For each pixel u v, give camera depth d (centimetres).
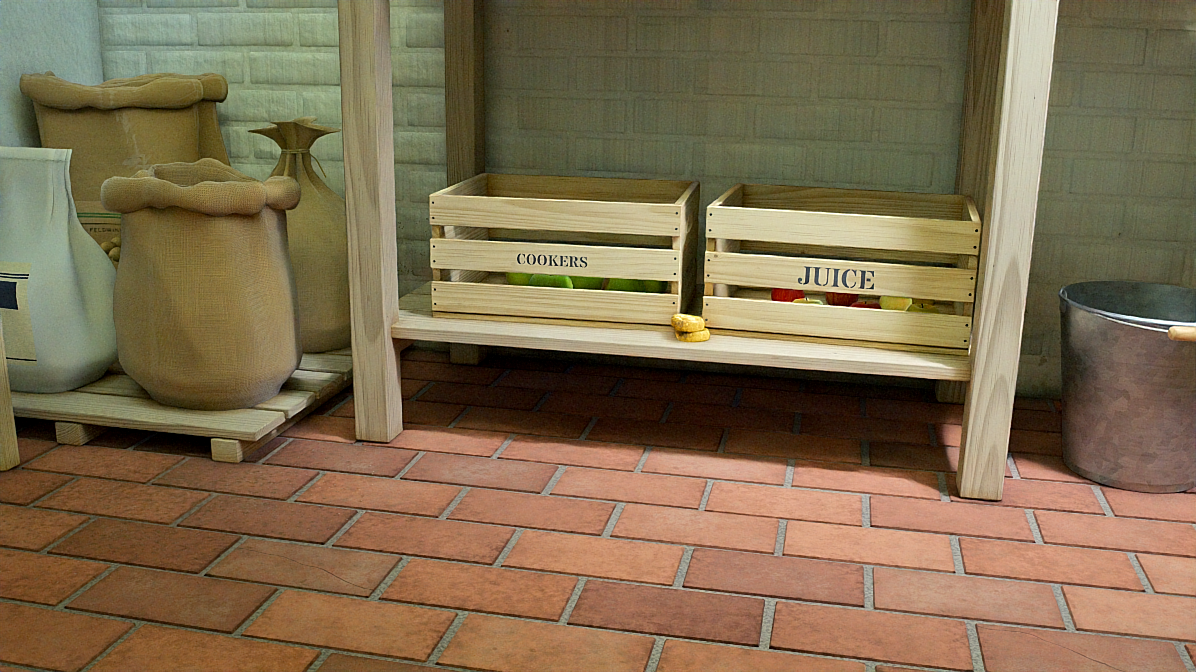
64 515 149.1
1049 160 194.1
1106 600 130.7
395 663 115.8
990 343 153.1
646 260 170.9
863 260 205.7
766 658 118.0
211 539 143.2
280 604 127.3
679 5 200.9
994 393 154.7
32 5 207.4
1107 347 158.4
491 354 227.0
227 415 173.5
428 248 223.6
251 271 172.7
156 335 170.9
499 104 212.8
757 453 176.6
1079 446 167.4
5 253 177.0
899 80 196.2
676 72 204.1
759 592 132.1
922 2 192.0
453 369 217.8
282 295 176.9
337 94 219.3
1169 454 159.6
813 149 202.7
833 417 193.8
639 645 120.2
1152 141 189.6
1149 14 184.6
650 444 179.8
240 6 219.2
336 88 219.3
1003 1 182.4
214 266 168.6
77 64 221.5
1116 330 156.6
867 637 122.2
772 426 188.8
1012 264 149.7
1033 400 204.6
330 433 182.0
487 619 125.0
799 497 159.9
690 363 218.0
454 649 118.8
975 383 154.9
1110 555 142.4
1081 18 187.3
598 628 124.1
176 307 168.4
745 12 199.0
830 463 172.7
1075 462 169.1
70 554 138.0
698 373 218.8
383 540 144.1
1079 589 133.4
